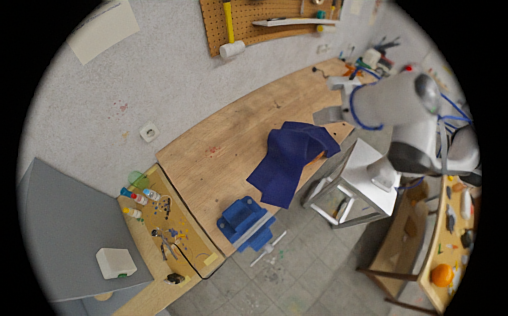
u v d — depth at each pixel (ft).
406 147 0.603
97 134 1.276
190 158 2.121
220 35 1.419
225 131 2.301
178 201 2.031
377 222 4.339
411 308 2.032
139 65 1.140
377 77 0.608
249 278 3.932
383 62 4.475
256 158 2.075
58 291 0.413
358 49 4.353
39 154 0.730
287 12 1.574
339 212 4.589
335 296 3.528
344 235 4.273
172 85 1.622
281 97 2.628
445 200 1.980
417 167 0.567
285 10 1.525
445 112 3.575
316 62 3.360
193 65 1.600
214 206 1.820
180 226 1.886
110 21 0.578
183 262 1.697
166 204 2.016
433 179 4.851
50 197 0.761
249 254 4.215
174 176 2.011
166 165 2.093
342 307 3.349
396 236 3.493
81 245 0.897
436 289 1.268
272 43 2.069
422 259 3.493
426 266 1.528
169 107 1.833
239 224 1.404
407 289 3.160
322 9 1.779
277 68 2.677
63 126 0.864
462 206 1.740
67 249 0.712
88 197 1.382
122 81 1.127
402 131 0.623
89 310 1.242
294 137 1.888
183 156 2.142
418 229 3.462
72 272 0.634
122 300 1.413
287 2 1.399
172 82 1.590
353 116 0.794
